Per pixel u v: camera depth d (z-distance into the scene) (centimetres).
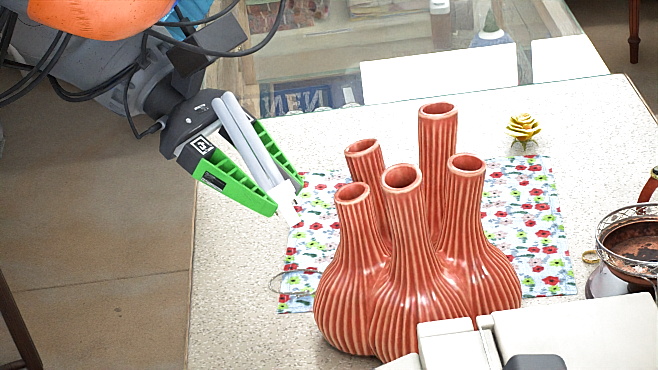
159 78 129.9
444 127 125.6
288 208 129.8
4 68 457.9
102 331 304.6
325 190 160.2
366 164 127.9
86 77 130.0
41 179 377.9
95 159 385.5
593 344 93.1
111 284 322.6
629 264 124.2
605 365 90.8
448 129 125.9
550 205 151.1
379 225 130.2
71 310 314.1
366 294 124.9
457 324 97.5
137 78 128.5
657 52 408.1
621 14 438.4
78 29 86.1
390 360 124.7
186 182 366.1
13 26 99.3
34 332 307.4
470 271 125.1
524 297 135.2
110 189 367.5
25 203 365.8
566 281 137.0
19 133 407.9
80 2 83.9
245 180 128.2
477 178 121.3
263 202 127.8
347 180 161.9
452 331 96.8
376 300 124.3
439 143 126.3
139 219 350.2
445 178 128.7
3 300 251.3
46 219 356.1
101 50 128.5
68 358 296.4
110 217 353.0
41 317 312.8
